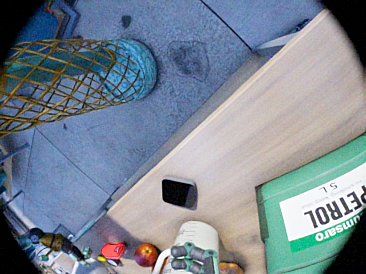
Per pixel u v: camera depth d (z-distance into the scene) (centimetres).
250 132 27.3
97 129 149.4
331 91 21.5
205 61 102.7
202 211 38.2
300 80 22.1
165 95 119.0
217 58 100.2
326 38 18.9
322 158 24.5
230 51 96.6
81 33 113.9
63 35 117.9
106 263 69.8
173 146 116.9
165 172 35.8
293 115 24.4
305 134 25.1
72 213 236.7
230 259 44.1
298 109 23.8
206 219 39.0
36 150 192.6
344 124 22.7
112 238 56.0
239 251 41.6
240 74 86.5
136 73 91.3
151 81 105.8
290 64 21.6
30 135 183.3
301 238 17.7
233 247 41.4
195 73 107.4
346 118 22.3
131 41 95.8
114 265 63.5
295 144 26.2
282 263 17.0
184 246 17.1
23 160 214.3
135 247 54.4
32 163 209.3
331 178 20.8
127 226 49.5
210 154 31.1
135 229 49.0
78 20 110.0
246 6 84.1
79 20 109.8
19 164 223.9
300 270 15.0
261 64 81.7
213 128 28.7
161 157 123.9
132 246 54.7
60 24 109.6
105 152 159.4
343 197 17.5
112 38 110.4
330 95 21.7
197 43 99.3
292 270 15.8
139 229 48.4
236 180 32.1
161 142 137.5
